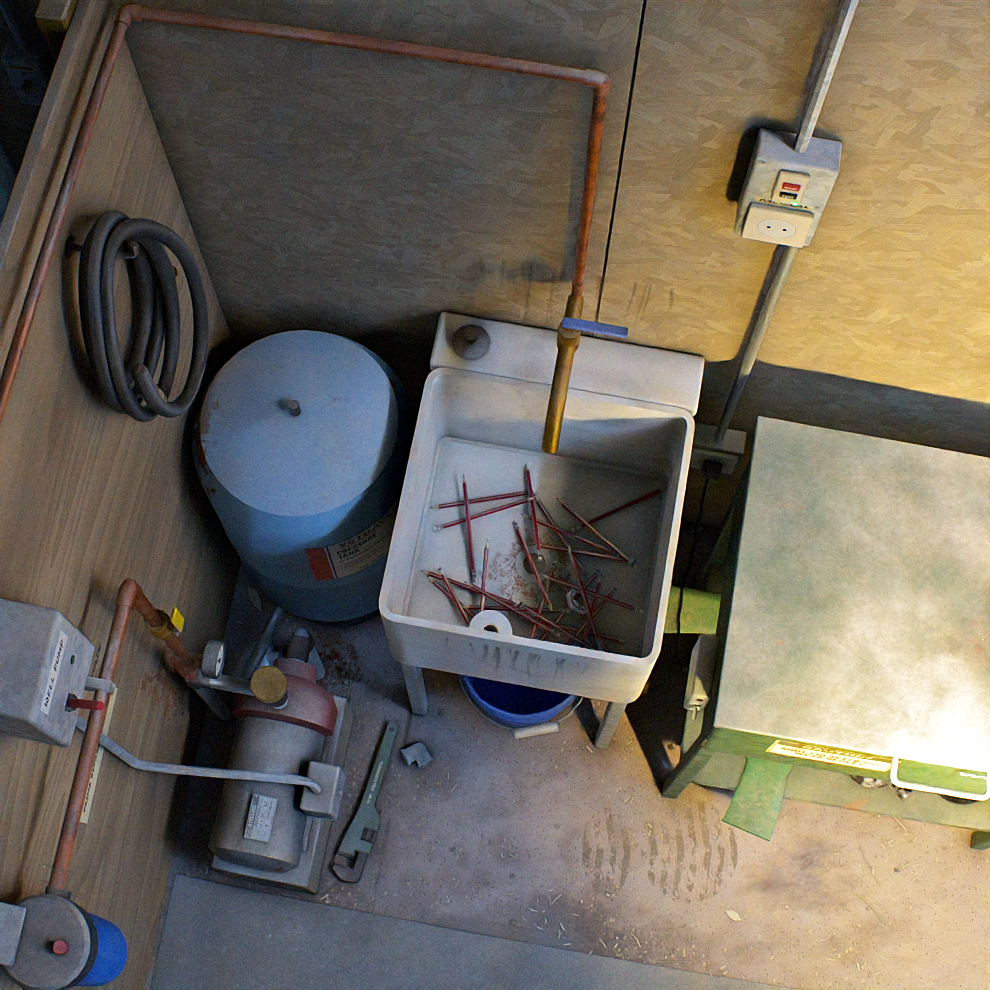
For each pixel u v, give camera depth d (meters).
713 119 1.934
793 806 3.226
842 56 1.757
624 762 3.255
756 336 2.422
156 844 2.975
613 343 2.599
